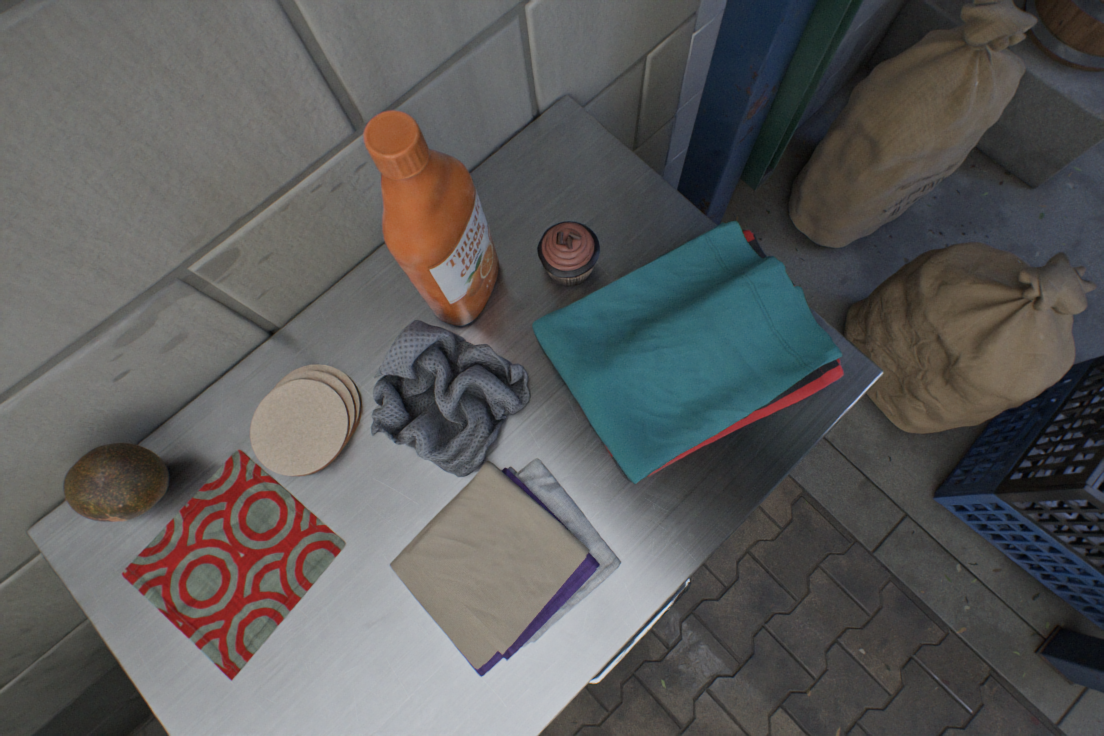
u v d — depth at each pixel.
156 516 0.570
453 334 0.581
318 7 0.403
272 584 0.550
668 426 0.555
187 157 0.413
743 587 1.349
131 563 0.558
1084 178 1.590
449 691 0.524
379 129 0.382
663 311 0.582
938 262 1.124
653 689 1.299
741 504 0.559
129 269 0.445
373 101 0.493
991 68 1.087
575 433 0.581
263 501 0.570
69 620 0.763
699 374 0.567
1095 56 1.350
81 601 0.552
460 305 0.558
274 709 0.524
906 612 1.327
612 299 0.593
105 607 0.550
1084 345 1.474
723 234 0.607
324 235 0.571
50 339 0.442
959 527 1.371
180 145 0.403
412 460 0.578
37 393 0.470
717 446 0.574
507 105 0.629
